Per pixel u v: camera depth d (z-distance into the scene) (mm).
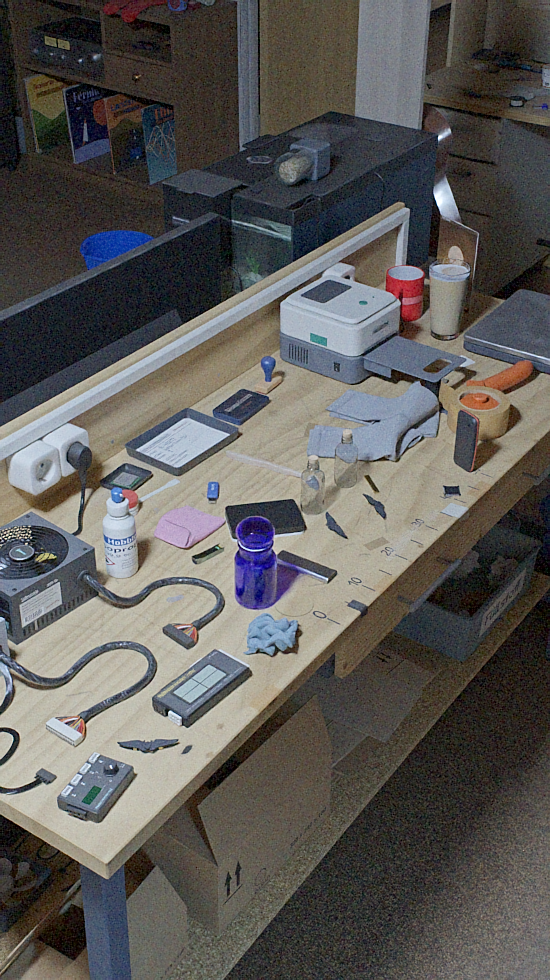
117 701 1670
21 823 1533
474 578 2964
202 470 2157
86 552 1810
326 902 2451
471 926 2413
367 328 2373
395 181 2905
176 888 2158
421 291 2634
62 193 5632
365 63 3075
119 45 5337
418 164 2972
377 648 2706
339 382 2429
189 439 2229
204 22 5184
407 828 2604
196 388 2337
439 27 8165
